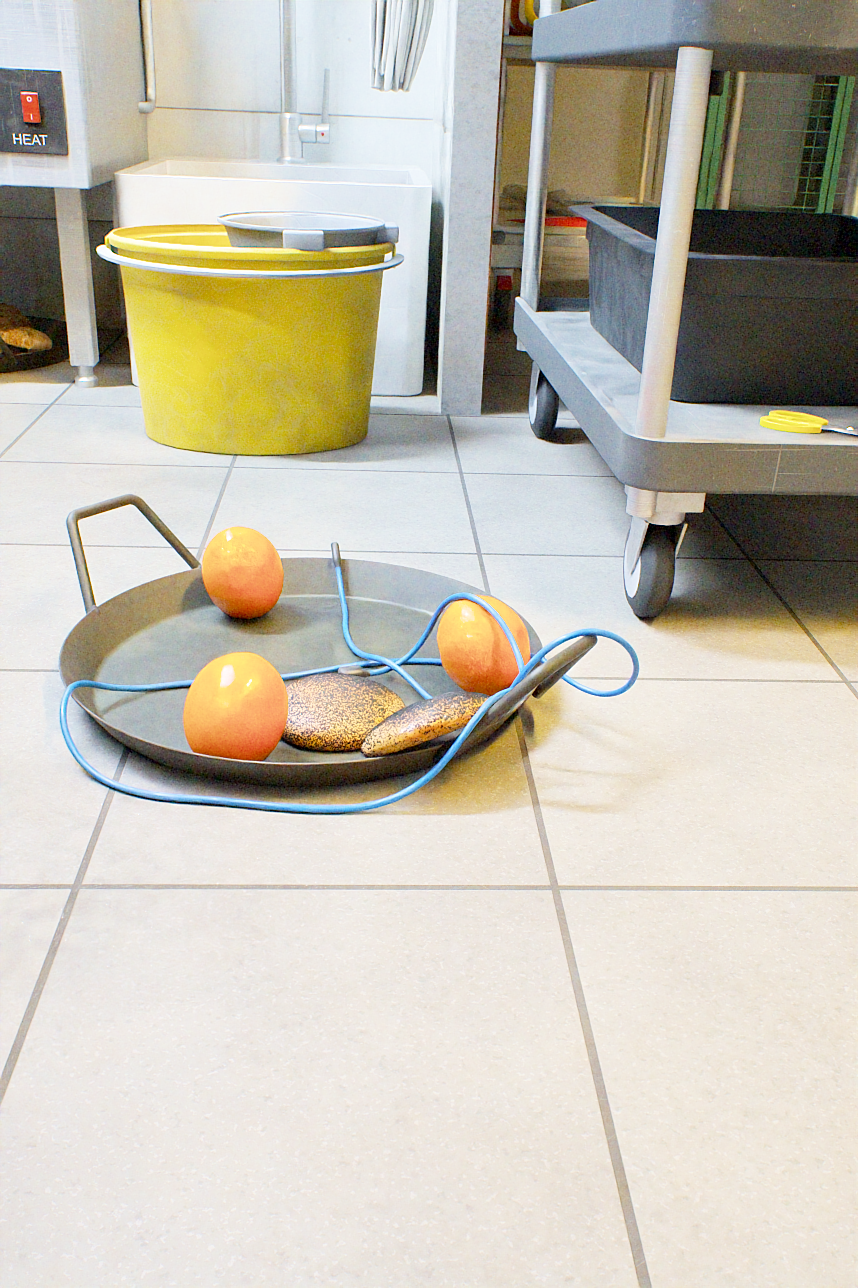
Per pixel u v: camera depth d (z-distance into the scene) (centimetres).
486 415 185.5
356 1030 64.0
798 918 74.4
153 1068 61.0
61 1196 53.9
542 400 168.8
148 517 112.6
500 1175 55.9
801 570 129.6
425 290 188.7
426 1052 62.8
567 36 130.7
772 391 122.2
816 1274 51.9
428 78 219.1
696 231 159.8
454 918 73.0
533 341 152.3
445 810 83.8
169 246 147.8
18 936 69.9
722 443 102.5
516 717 96.7
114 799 83.4
